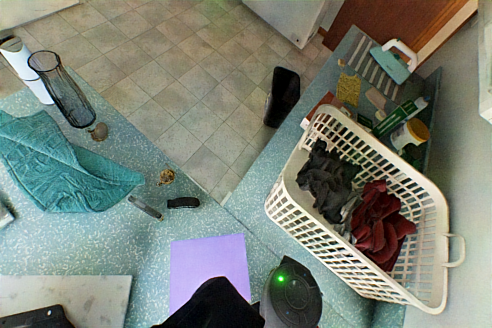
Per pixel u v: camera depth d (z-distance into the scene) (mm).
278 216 655
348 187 692
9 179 565
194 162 1697
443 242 596
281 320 247
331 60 1190
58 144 601
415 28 2239
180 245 601
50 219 553
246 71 2276
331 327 630
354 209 720
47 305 475
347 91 1083
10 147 592
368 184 690
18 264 502
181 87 1961
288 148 857
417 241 670
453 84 1110
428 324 549
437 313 546
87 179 611
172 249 592
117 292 517
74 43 1844
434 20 2149
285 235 707
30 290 477
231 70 2222
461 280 541
